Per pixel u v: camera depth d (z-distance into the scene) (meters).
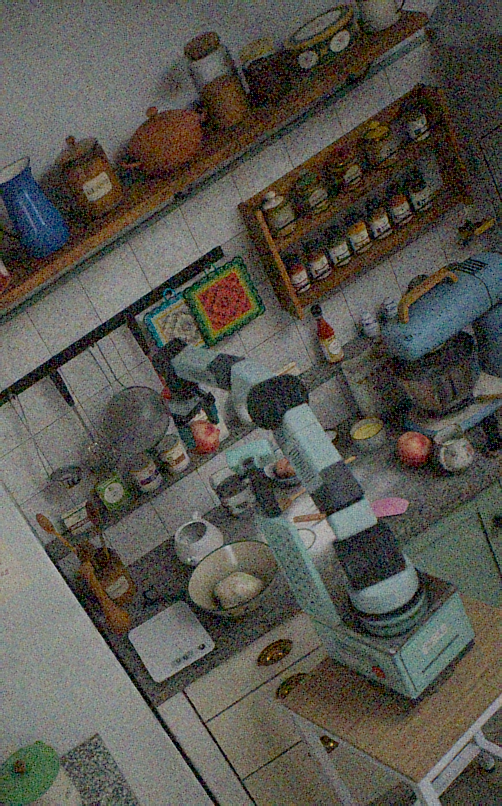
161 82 2.644
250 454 2.271
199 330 2.918
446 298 2.731
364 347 3.060
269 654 2.792
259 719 2.906
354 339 3.110
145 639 2.867
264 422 2.383
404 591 2.325
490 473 2.727
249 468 2.246
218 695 2.825
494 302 2.752
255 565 2.842
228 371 2.441
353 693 2.602
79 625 2.588
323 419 3.120
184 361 2.545
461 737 2.403
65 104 2.600
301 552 2.312
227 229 2.854
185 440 2.732
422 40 2.775
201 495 3.113
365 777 3.131
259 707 2.887
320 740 3.004
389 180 2.928
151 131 2.542
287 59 2.709
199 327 2.907
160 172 2.573
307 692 2.670
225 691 2.826
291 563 2.394
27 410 2.916
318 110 2.777
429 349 2.741
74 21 2.523
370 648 2.385
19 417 2.919
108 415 2.994
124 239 2.778
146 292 2.866
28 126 2.598
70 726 2.717
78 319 2.844
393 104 2.823
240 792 3.020
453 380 2.768
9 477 2.990
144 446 2.984
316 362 3.115
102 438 2.978
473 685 2.460
